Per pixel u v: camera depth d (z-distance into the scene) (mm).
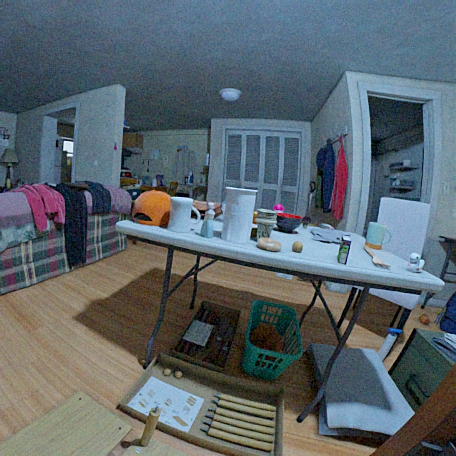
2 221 1317
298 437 330
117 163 2878
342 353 544
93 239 2157
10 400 558
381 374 324
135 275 1934
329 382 441
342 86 1237
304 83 1641
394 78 759
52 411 539
